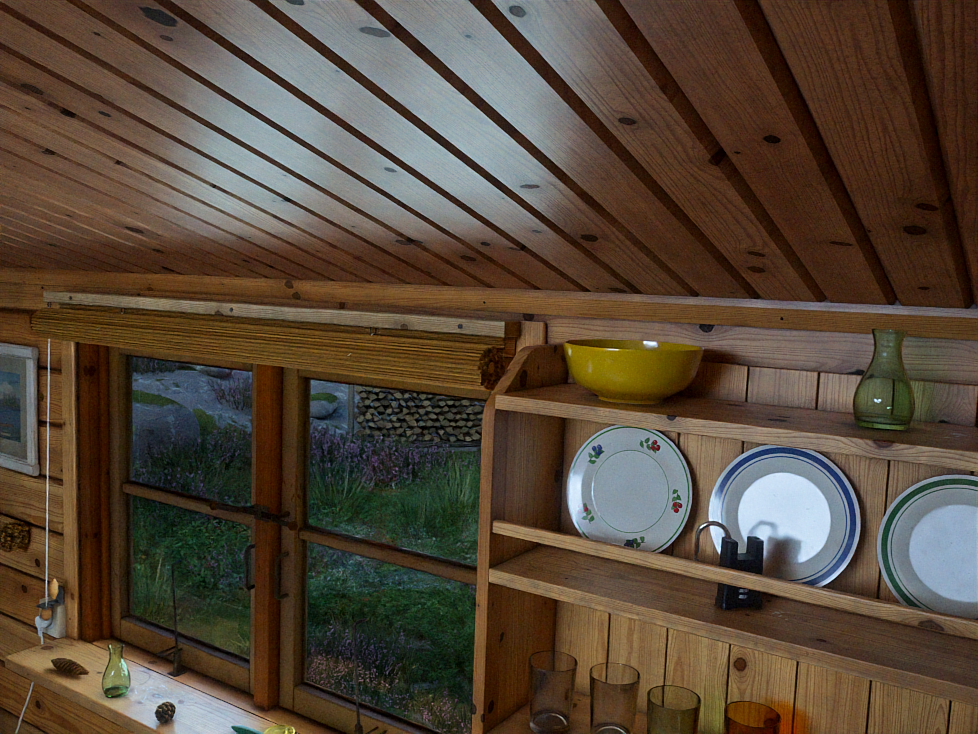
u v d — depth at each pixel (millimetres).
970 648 1012
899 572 1101
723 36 600
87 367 2129
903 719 1140
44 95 967
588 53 657
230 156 1051
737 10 568
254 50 759
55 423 2232
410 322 1498
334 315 1592
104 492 2179
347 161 990
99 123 1024
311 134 929
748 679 1250
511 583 1216
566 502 1393
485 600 1242
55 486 2236
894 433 997
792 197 849
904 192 789
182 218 1397
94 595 2192
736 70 640
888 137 695
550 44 655
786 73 647
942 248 903
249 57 786
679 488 1265
